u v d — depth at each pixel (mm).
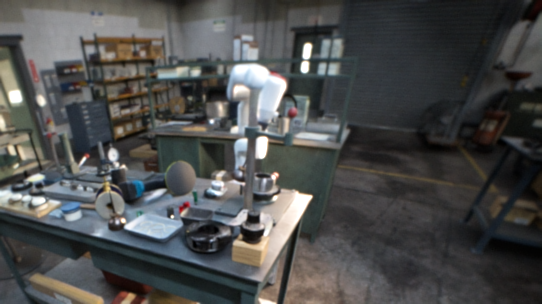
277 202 1130
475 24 4728
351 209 3082
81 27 5087
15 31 4176
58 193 1354
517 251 2327
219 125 2385
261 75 962
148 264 1070
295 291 2089
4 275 2480
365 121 6719
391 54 5655
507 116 4380
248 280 817
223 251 904
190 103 5658
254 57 1965
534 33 4417
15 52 4382
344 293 2040
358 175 3934
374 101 6354
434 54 5290
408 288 2036
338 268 2269
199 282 988
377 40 5627
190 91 8514
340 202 3232
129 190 1170
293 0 5275
